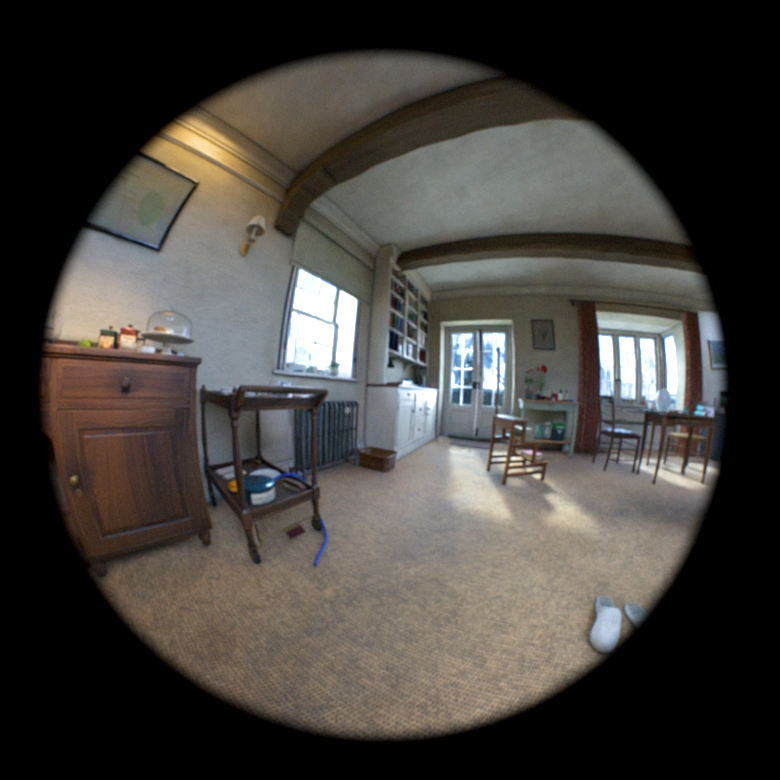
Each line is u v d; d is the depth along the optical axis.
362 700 0.182
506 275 2.584
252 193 0.967
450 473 1.937
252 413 1.307
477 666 0.254
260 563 0.633
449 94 0.426
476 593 0.546
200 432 0.974
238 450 0.621
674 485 0.727
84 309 0.329
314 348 2.154
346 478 1.743
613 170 0.470
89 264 0.289
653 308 1.516
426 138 0.724
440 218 1.719
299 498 0.864
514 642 0.299
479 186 1.189
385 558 0.795
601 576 0.407
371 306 2.492
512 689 0.156
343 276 1.924
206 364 0.997
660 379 1.902
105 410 0.322
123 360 0.370
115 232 0.342
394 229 1.987
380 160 0.941
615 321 2.193
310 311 2.043
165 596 0.288
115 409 0.359
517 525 0.968
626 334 2.337
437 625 0.426
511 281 2.714
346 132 0.782
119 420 0.367
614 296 1.921
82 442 0.243
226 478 0.909
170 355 0.520
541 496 1.268
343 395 2.166
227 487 0.835
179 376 0.568
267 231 1.182
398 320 2.628
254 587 0.499
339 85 0.417
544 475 1.555
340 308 2.397
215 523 0.794
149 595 0.253
